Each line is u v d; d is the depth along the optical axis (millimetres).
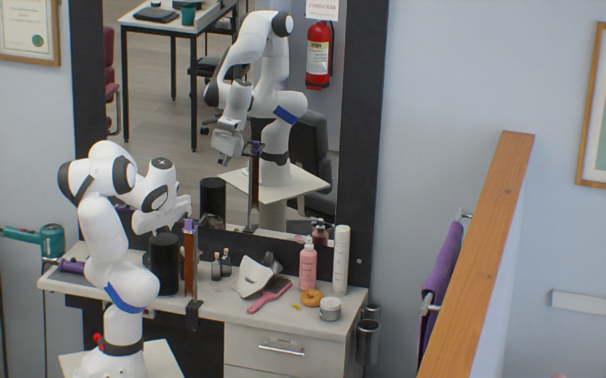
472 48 3744
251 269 4154
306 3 3801
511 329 4090
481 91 3790
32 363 4736
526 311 4048
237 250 4237
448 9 3717
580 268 3932
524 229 3933
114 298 3417
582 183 3793
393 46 3813
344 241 4008
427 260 4076
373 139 3927
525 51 3701
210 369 4472
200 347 4446
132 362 3507
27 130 4318
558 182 3837
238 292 4086
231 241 4229
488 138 3845
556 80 3710
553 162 3816
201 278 4172
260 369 4010
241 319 3944
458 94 3815
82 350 4641
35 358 4722
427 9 3735
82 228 3288
